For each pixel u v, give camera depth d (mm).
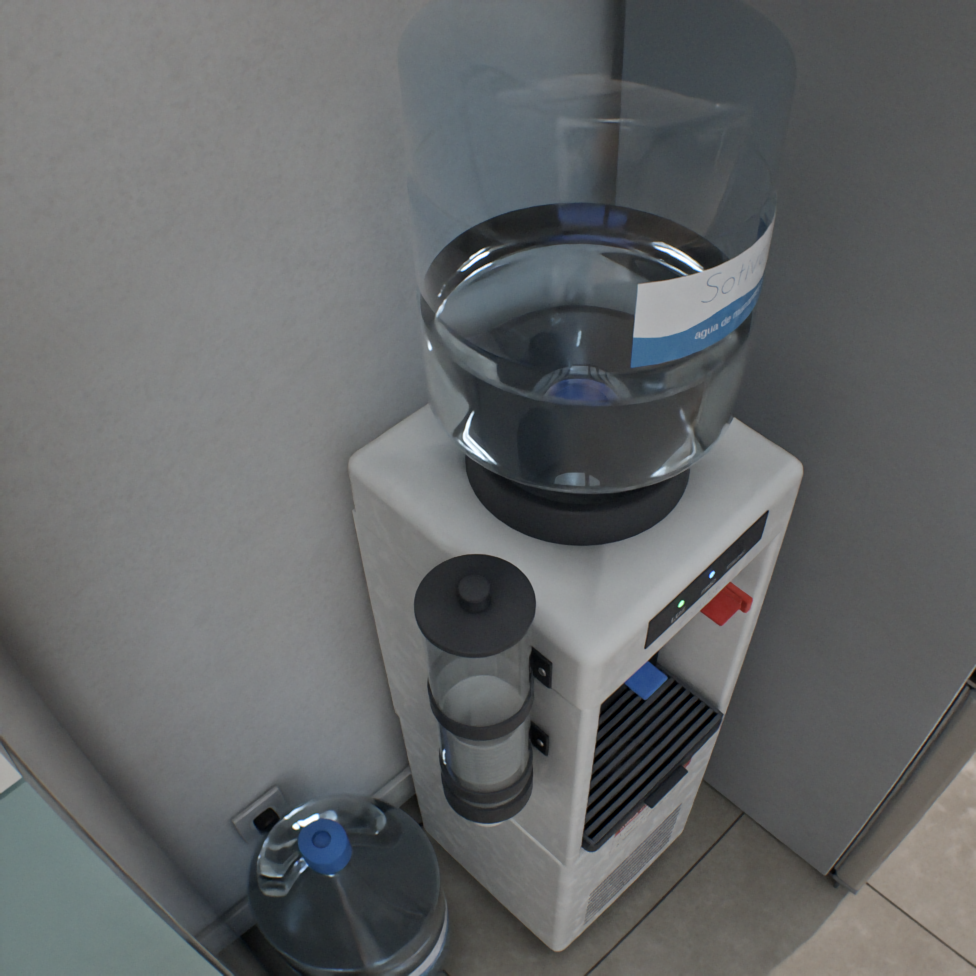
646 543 859
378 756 1550
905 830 1293
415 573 957
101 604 923
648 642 847
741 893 1570
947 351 843
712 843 1634
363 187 884
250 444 963
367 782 1574
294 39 735
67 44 599
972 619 992
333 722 1384
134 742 1074
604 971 1489
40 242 673
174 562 971
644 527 866
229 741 1217
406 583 991
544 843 1156
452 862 1622
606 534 854
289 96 766
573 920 1363
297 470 1037
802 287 934
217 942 656
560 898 1249
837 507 1066
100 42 617
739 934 1521
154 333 802
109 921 354
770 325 995
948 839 1608
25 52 579
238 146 758
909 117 740
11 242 654
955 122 710
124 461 852
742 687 1413
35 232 665
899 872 1575
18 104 598
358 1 757
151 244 750
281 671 1218
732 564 904
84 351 757
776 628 1273
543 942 1525
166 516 929
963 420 870
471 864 1500
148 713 1066
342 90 801
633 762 1198
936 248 793
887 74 732
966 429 873
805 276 924
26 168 630
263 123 763
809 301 938
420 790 1454
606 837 1141
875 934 1503
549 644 817
